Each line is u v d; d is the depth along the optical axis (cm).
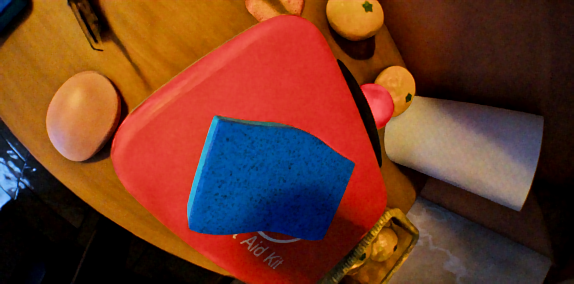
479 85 21.4
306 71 14.3
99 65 14.6
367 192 19.7
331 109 15.8
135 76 16.3
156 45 16.5
